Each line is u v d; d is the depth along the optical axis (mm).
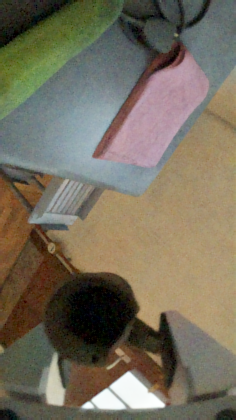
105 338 96
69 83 234
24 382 60
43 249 1805
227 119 1231
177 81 316
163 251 1422
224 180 1290
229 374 62
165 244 1420
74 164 319
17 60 147
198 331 92
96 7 155
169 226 1416
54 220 889
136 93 301
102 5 155
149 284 1446
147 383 1398
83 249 1663
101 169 364
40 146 263
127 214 1536
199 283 1317
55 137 269
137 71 282
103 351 85
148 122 354
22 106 216
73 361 79
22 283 1910
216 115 1309
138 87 299
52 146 275
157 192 1459
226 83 818
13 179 991
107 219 1595
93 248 1629
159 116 363
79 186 878
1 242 1709
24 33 152
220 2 274
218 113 1248
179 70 287
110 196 1595
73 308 104
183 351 80
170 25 234
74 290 92
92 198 948
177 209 1401
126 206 1542
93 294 128
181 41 291
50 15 168
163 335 98
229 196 1274
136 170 431
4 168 935
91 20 158
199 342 85
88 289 122
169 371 82
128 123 326
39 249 1840
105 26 170
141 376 1420
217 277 1275
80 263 1668
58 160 295
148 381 1396
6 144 231
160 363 1374
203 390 59
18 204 1611
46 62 159
